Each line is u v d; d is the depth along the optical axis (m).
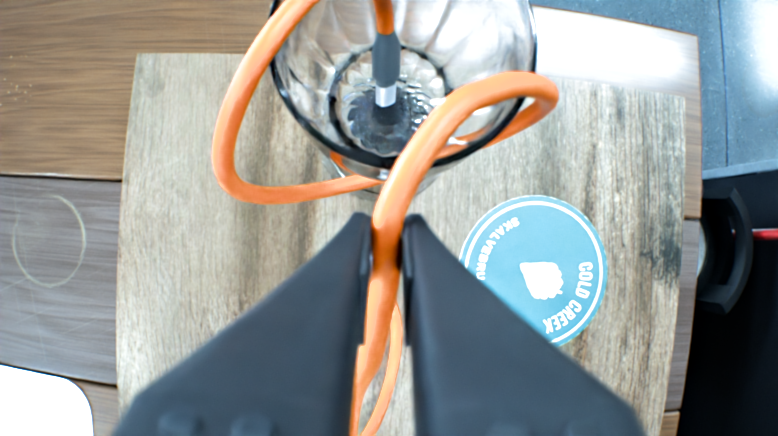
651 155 0.355
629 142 0.355
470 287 0.094
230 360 0.070
